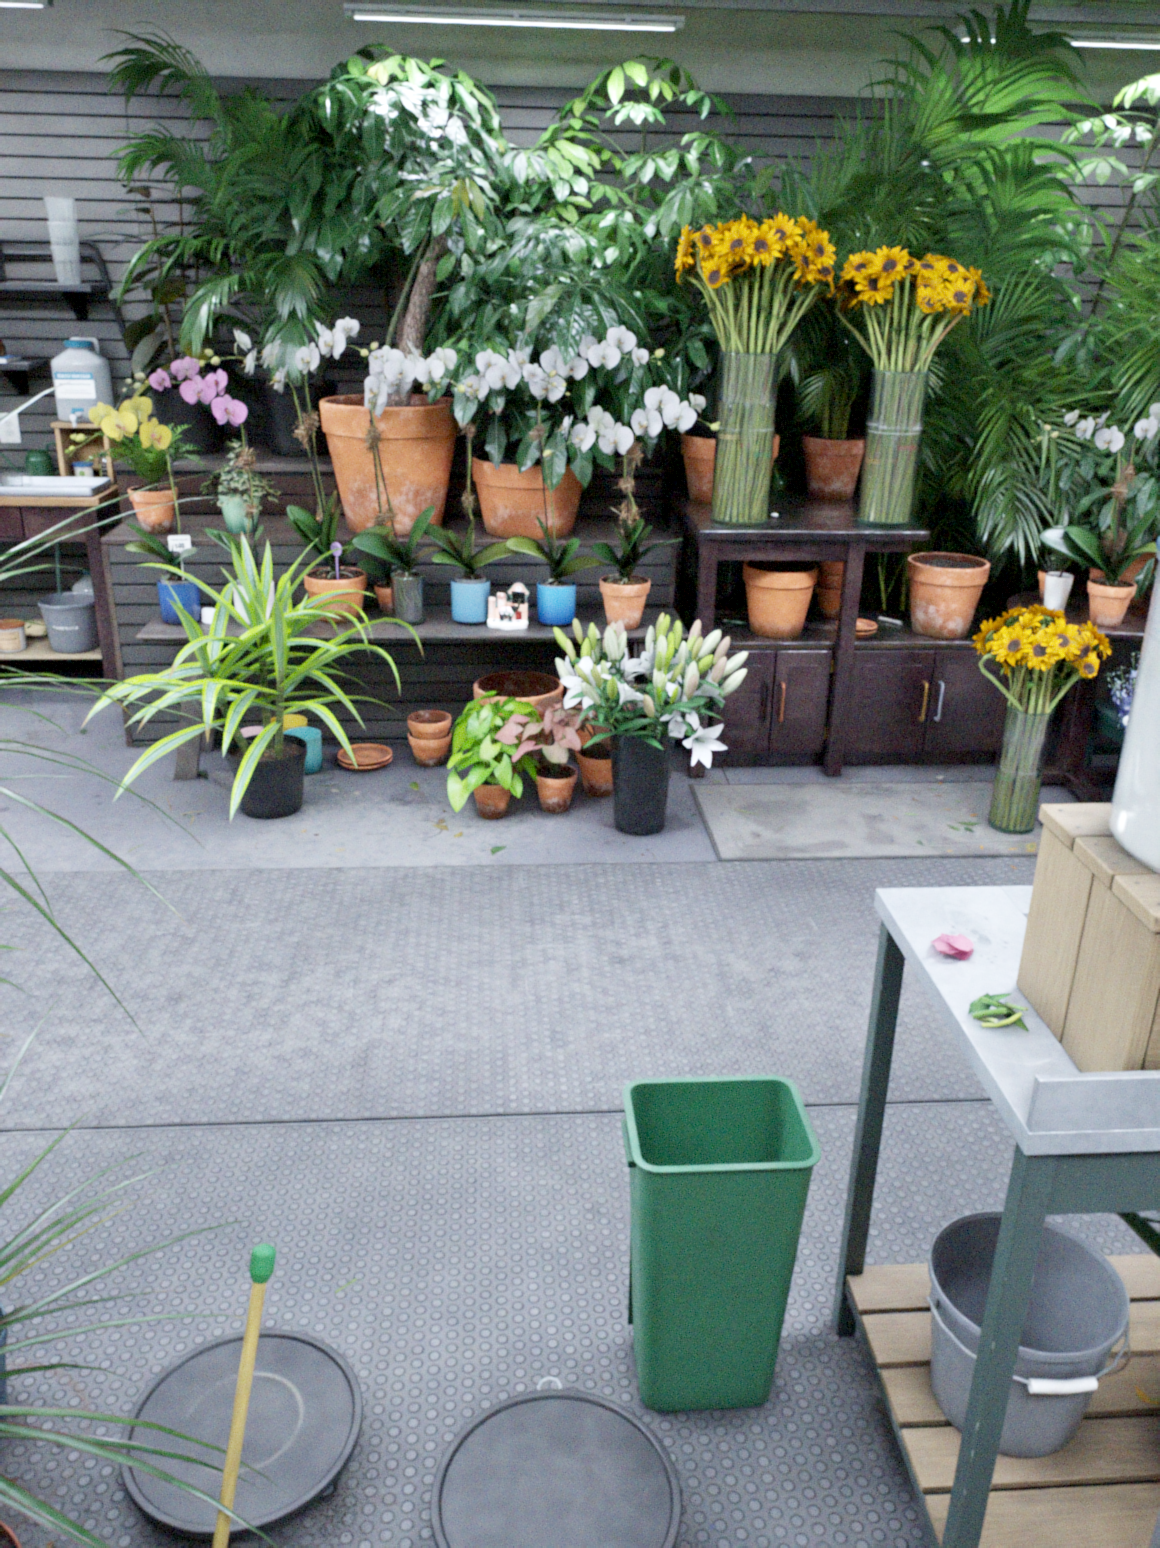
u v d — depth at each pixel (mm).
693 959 3323
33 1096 2725
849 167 4588
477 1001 3112
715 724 4508
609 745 4104
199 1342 2120
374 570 4387
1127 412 4001
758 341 4006
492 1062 2875
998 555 4390
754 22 4910
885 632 4565
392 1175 2518
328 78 4639
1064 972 1486
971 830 4127
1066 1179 1394
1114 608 4051
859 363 4606
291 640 3904
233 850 3894
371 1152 2582
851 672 4415
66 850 3870
